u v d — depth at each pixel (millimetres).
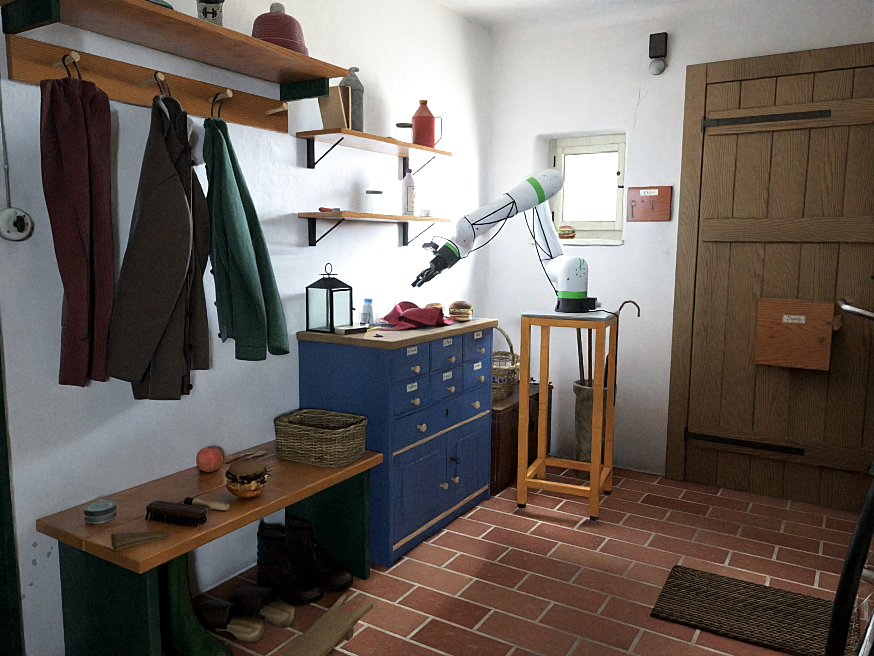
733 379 3308
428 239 3432
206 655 1930
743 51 3180
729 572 2539
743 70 3146
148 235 1909
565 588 2410
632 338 3593
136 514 1884
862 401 3035
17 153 1746
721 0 3198
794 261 3118
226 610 2111
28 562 1846
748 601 2303
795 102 3051
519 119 3798
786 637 2100
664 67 3351
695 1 3248
